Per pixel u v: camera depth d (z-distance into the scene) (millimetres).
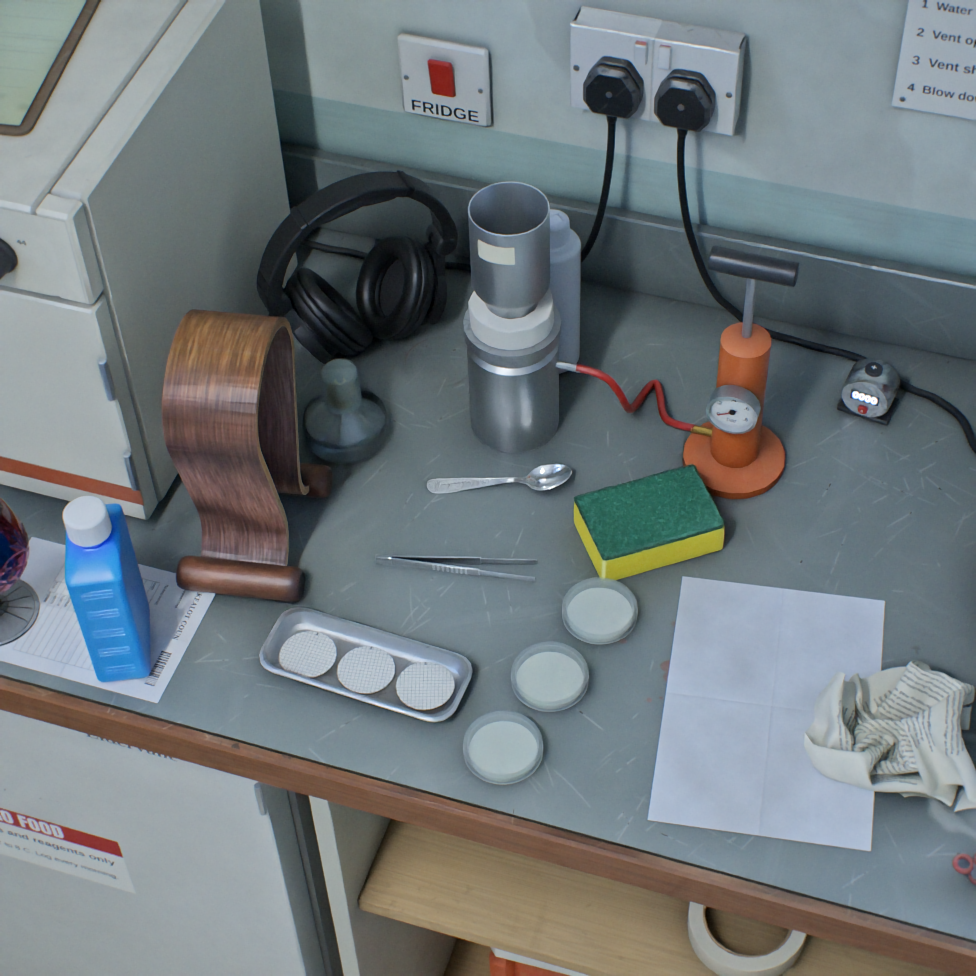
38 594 1594
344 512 1643
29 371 1513
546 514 1634
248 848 1691
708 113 1583
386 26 1689
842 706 1458
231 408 1427
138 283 1495
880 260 1696
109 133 1421
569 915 1740
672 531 1572
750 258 1482
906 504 1628
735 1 1552
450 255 1852
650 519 1581
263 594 1566
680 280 1778
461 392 1732
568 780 1460
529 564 1599
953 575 1576
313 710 1510
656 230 1741
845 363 1739
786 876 1400
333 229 1879
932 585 1570
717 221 1733
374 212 1843
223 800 1636
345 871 1695
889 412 1693
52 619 1577
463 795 1454
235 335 1447
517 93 1698
